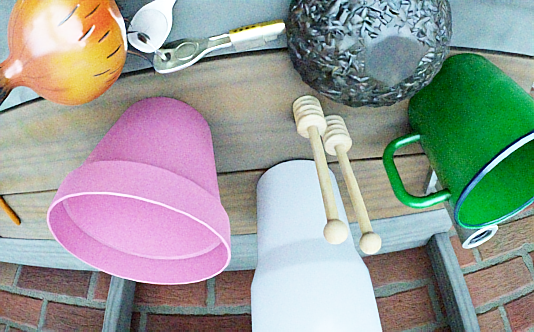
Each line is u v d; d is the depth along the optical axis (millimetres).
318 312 149
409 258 415
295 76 188
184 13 151
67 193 112
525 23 144
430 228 365
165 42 163
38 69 96
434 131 172
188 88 190
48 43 90
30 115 190
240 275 430
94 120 202
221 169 252
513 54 172
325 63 143
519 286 334
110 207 195
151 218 214
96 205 183
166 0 140
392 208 316
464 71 157
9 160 224
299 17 135
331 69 144
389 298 376
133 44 155
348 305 152
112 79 130
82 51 101
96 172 119
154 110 175
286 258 180
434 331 326
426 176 276
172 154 148
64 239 150
